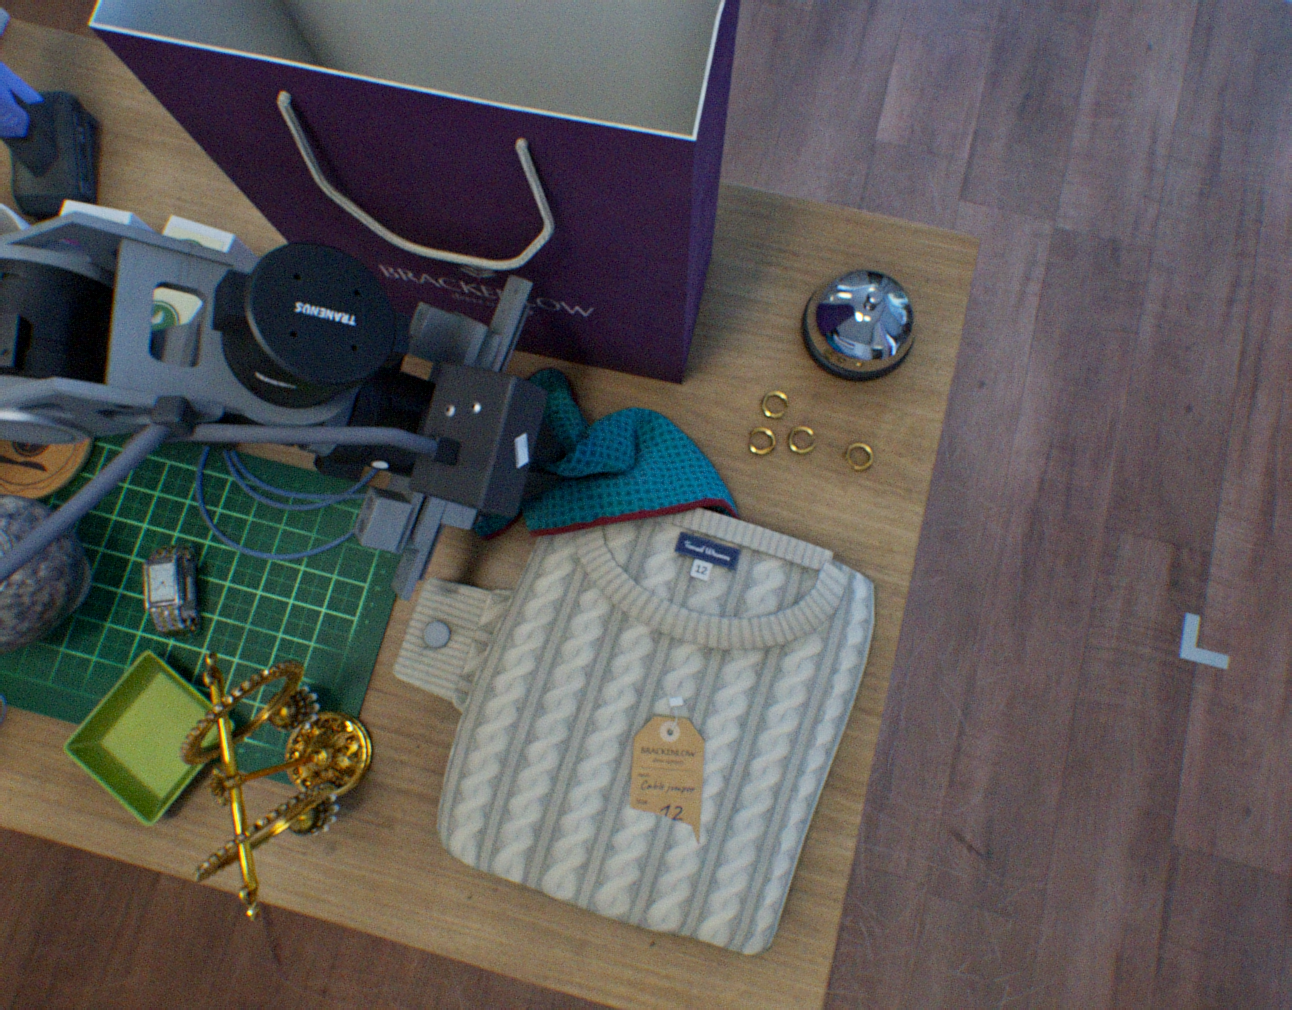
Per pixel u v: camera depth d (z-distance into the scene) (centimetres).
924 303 62.7
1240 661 146.0
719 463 60.8
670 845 50.9
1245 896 139.0
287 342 32.4
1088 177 163.9
